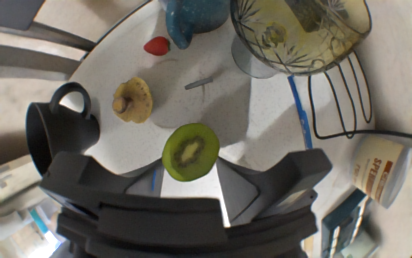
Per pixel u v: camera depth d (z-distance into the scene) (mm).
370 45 86
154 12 144
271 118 152
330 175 154
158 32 148
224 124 158
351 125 139
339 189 156
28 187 400
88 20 250
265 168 162
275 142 156
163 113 163
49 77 131
